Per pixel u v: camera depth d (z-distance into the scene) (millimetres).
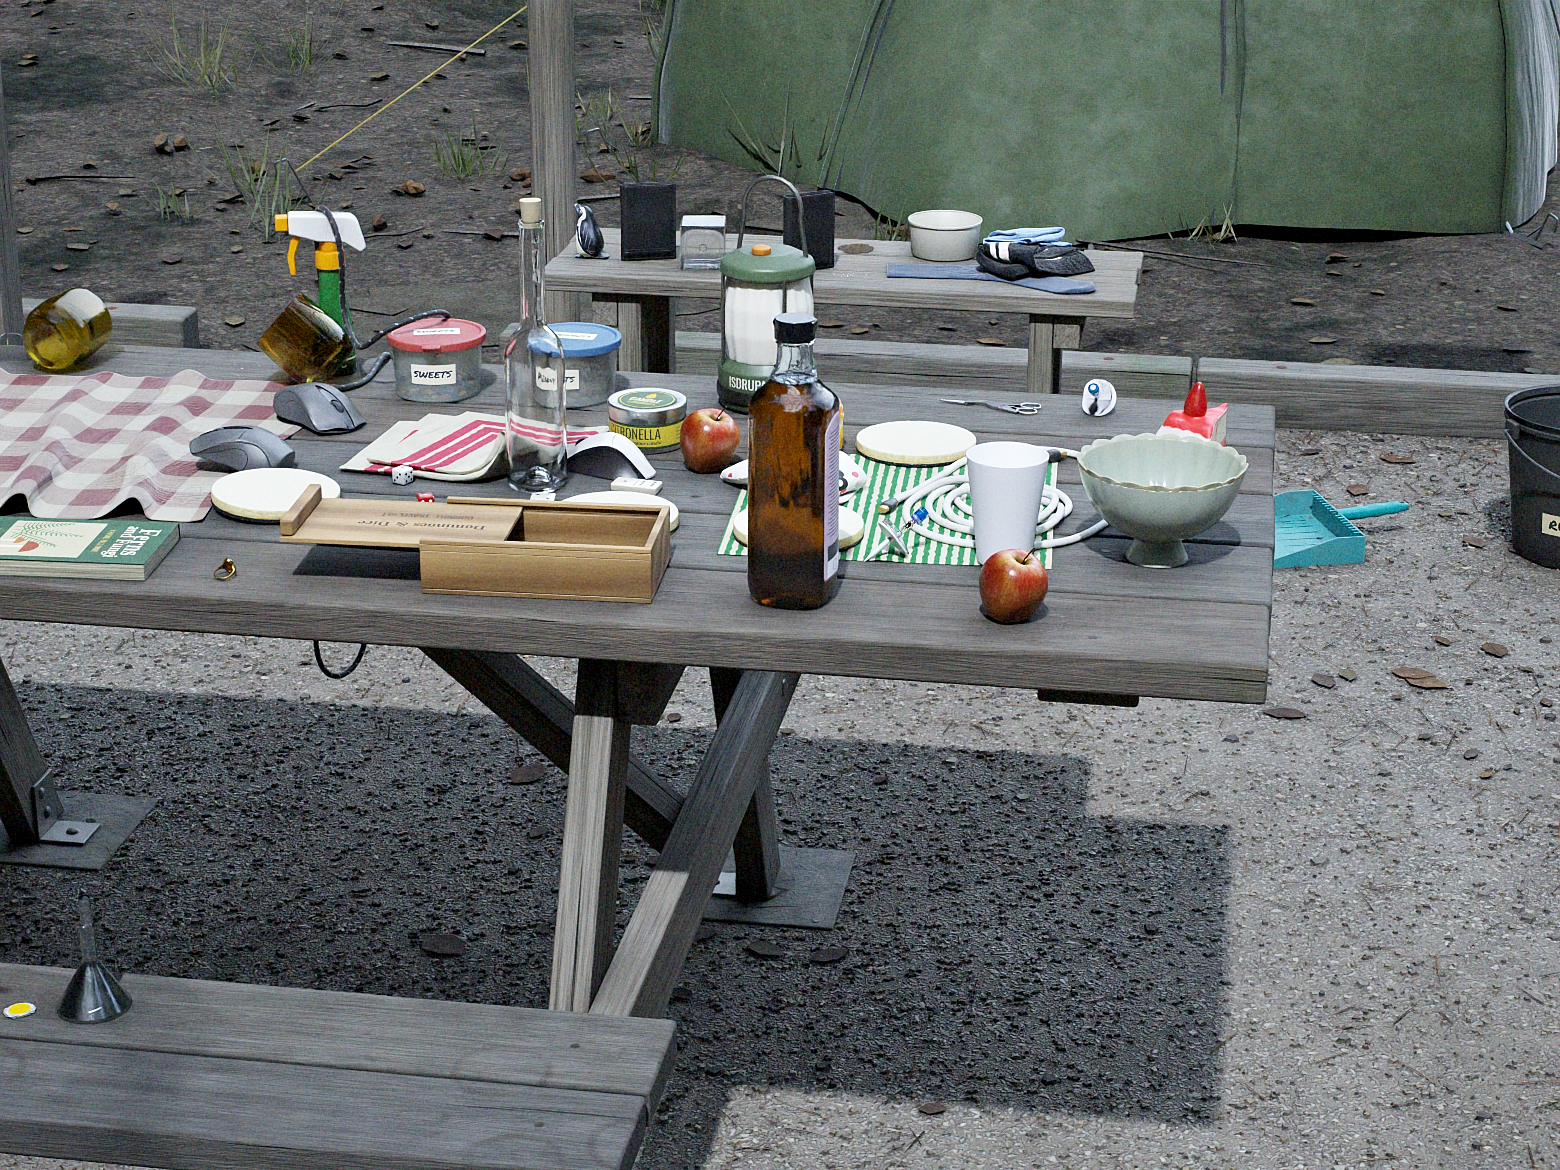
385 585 2608
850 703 4257
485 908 3635
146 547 2648
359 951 3526
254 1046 2445
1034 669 2477
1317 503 5020
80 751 4070
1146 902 3663
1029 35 6857
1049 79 6779
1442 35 6714
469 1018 2492
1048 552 2698
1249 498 2849
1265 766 4056
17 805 3736
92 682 4313
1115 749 4108
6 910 3620
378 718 4191
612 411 2966
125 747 4092
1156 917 3624
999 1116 3178
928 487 2839
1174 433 2873
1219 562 2678
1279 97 6749
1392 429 5493
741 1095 3216
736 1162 3087
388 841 3813
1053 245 4922
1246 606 2572
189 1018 2489
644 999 2649
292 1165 2310
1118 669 2465
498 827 3855
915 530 2742
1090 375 5552
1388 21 6735
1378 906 3656
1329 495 5152
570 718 2990
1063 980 3469
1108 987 3454
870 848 3803
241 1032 2467
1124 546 2717
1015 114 6769
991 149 6733
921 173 6777
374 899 3656
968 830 3856
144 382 3187
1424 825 3880
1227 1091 3231
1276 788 3988
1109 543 2724
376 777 4002
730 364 3089
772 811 3636
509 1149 2296
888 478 2891
